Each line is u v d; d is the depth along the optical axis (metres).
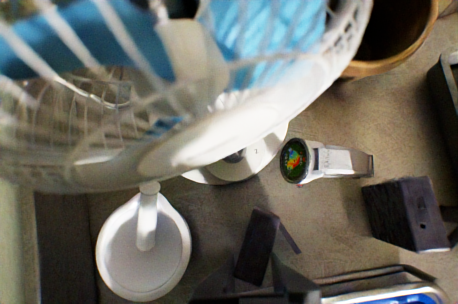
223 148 0.181
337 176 0.351
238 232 0.363
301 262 0.347
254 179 0.371
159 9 0.083
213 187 0.377
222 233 0.365
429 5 0.278
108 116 0.415
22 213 0.310
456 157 0.330
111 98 0.419
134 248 0.363
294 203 0.359
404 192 0.240
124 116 0.105
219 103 0.311
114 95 0.419
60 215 0.344
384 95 0.366
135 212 0.351
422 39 0.271
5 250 0.291
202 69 0.155
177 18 0.225
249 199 0.368
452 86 0.313
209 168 0.344
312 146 0.294
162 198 0.330
